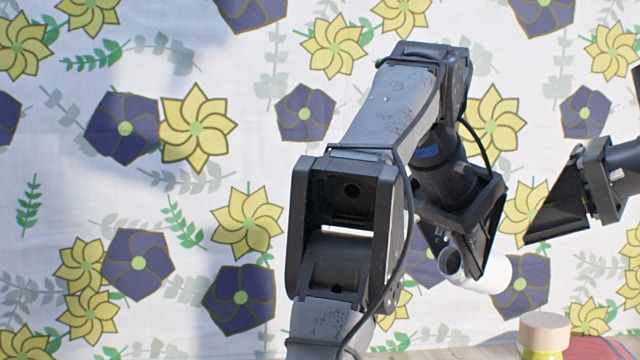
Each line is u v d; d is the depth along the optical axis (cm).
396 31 172.9
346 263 100.8
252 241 174.9
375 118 108.3
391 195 98.7
